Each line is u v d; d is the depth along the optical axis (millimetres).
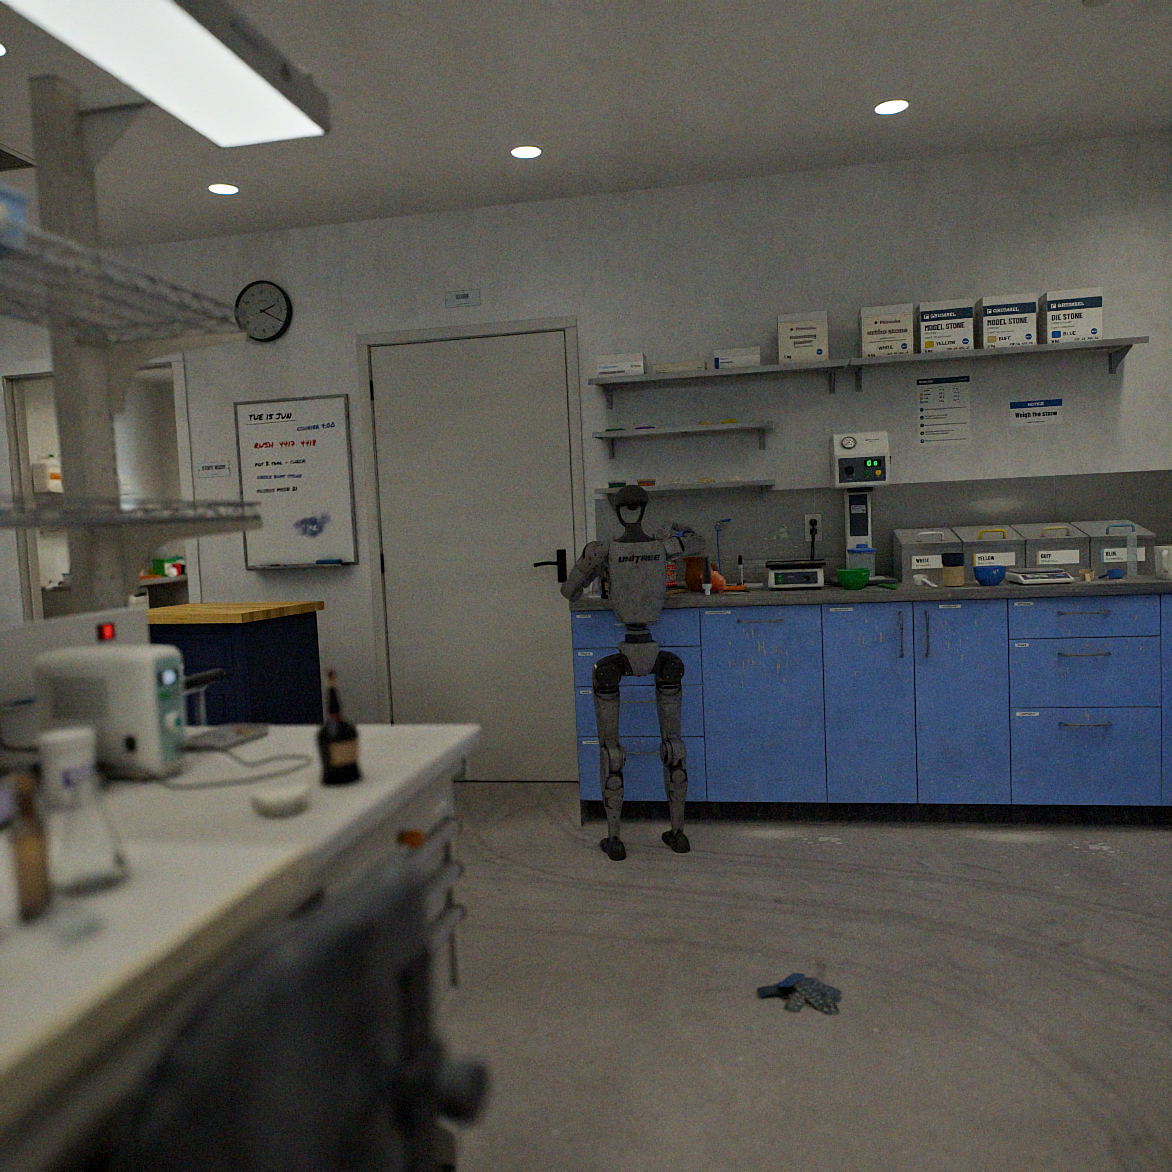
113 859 994
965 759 3526
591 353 4298
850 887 3075
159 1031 881
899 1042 2172
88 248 1786
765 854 3409
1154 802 3417
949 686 3517
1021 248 3938
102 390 1810
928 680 3530
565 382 4331
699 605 3642
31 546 4978
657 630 3703
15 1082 672
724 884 3149
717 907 2967
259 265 4560
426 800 1597
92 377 1785
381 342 4465
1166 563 3394
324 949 778
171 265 4644
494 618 4476
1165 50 3127
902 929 2752
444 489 4475
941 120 3606
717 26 2836
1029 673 3463
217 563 4717
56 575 7478
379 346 4482
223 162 3685
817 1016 2300
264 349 4587
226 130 1689
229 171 3778
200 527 1812
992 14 2843
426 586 4527
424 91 3167
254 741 1705
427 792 1569
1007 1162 1762
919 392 4050
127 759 1448
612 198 4230
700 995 2427
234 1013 712
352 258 4472
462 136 3544
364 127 3426
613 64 3041
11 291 4816
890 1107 1938
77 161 1765
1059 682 3446
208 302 4623
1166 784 3405
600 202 4241
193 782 1436
